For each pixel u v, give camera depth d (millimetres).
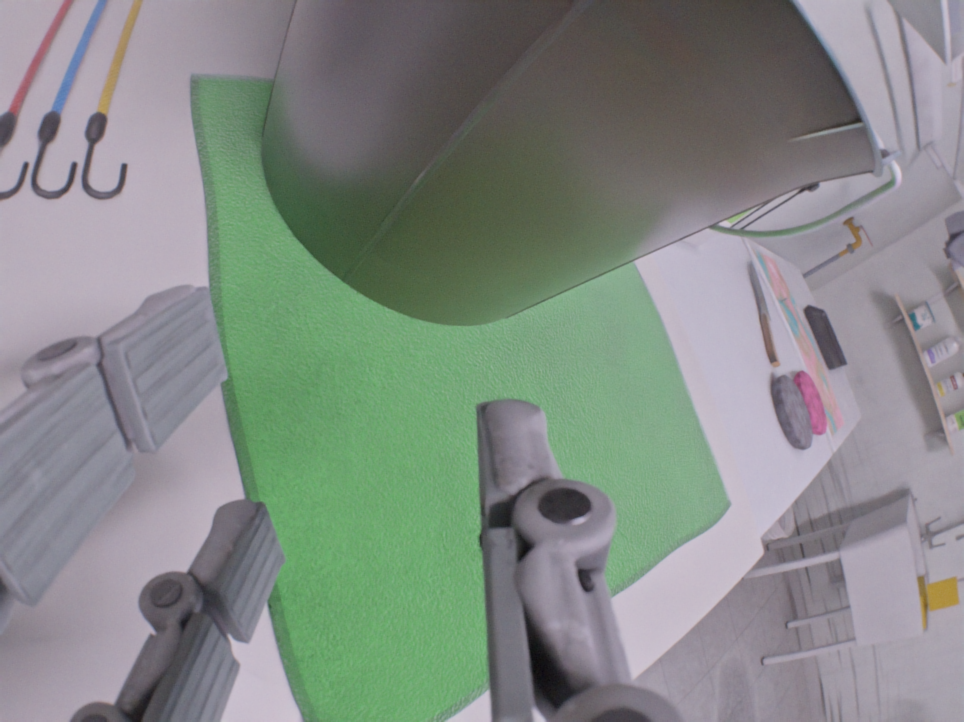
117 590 143
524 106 146
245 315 223
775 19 90
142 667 66
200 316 87
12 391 143
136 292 195
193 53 268
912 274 1758
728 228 286
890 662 1679
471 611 226
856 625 1506
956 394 1585
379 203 206
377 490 228
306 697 164
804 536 2105
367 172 196
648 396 399
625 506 325
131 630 139
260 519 108
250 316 224
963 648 1327
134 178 213
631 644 280
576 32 118
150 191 217
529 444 85
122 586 145
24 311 156
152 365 71
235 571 93
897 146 931
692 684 1536
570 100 139
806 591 2180
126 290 192
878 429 1932
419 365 274
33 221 169
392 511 228
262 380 215
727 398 621
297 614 180
